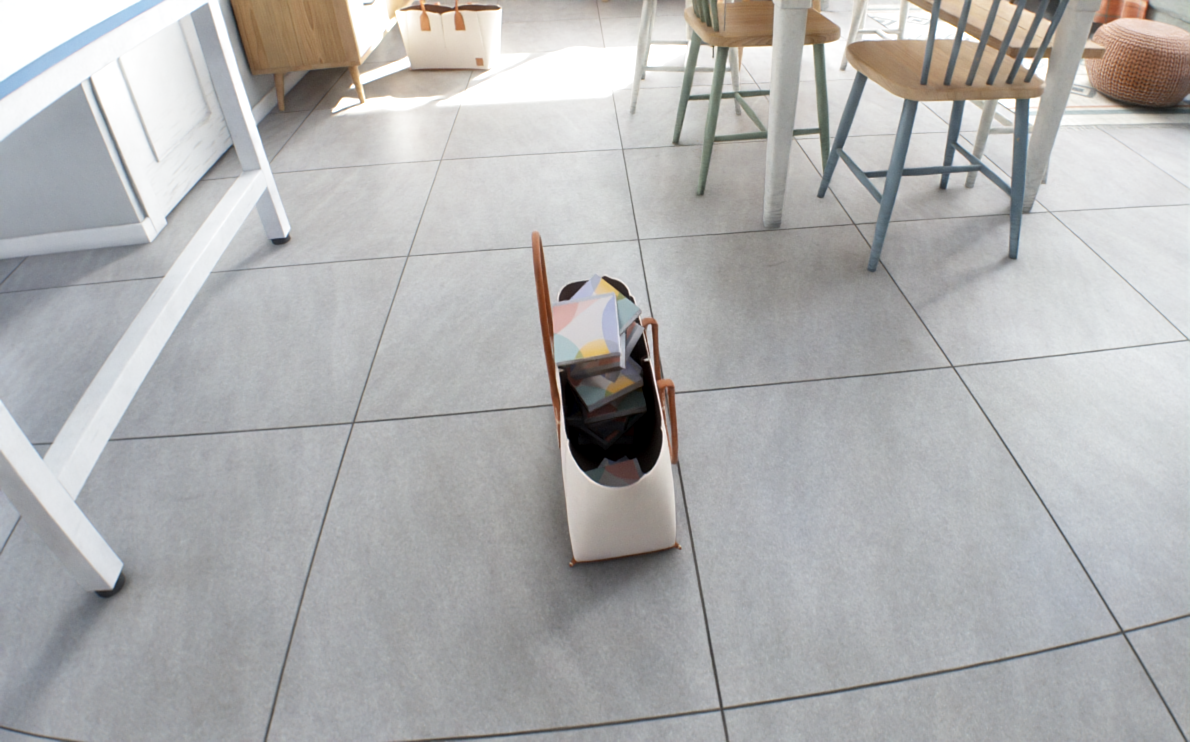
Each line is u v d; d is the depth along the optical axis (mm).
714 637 952
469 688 890
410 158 2260
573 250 1786
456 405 1326
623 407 1134
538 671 911
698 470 1196
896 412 1307
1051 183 2105
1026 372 1396
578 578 1028
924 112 2586
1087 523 1092
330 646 930
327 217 1940
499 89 2805
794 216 1929
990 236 1839
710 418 1296
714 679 904
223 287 1657
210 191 2094
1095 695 862
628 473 1116
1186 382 1362
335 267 1726
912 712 860
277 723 837
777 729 848
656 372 1192
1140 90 2584
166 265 1743
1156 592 982
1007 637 939
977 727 840
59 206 1743
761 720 858
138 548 1043
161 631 929
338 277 1689
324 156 2288
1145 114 2622
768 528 1099
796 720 857
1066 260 1743
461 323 1536
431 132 2440
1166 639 919
